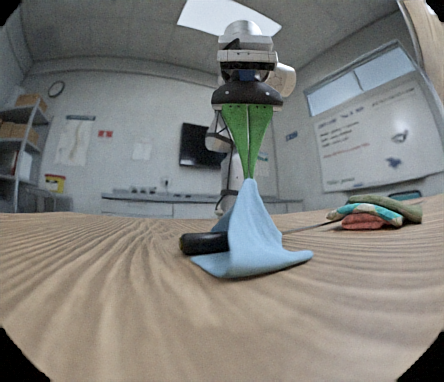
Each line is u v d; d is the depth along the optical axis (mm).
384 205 189
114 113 1717
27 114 892
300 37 1578
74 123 1447
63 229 182
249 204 187
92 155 1540
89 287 61
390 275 54
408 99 806
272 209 1867
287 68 376
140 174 1782
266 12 1275
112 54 1700
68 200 1328
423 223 115
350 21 1017
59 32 816
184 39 1726
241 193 178
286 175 2512
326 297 61
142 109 1893
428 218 124
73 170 1404
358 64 1336
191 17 1363
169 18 1338
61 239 130
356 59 1302
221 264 130
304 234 257
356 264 91
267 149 2709
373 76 1212
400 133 971
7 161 830
